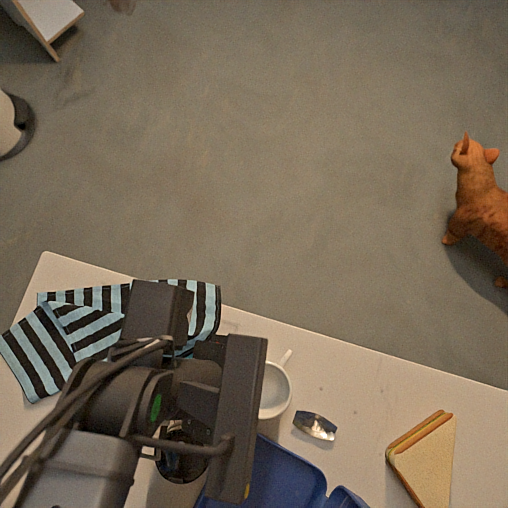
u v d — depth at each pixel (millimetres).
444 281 1340
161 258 1396
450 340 1300
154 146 1487
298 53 1544
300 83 1517
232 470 313
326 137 1466
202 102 1517
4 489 240
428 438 527
